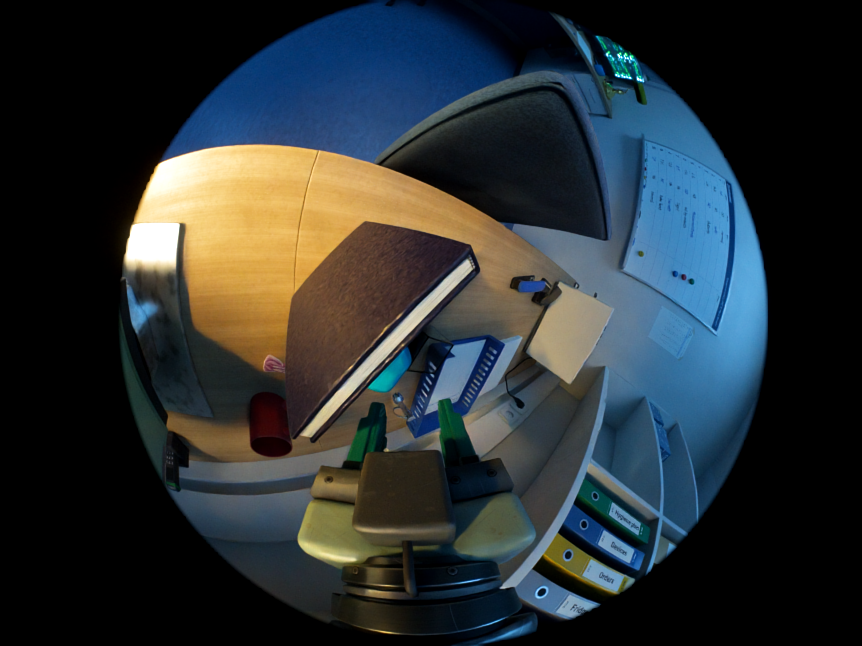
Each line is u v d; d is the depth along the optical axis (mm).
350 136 554
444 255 96
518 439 671
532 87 67
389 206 242
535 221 417
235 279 148
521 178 247
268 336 211
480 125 143
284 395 265
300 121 365
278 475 262
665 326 602
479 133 158
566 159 148
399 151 248
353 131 545
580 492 214
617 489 199
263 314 195
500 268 475
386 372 297
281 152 113
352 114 482
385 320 88
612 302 881
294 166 135
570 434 597
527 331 837
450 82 555
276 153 109
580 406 862
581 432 473
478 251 397
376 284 110
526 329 815
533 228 1263
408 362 303
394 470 53
